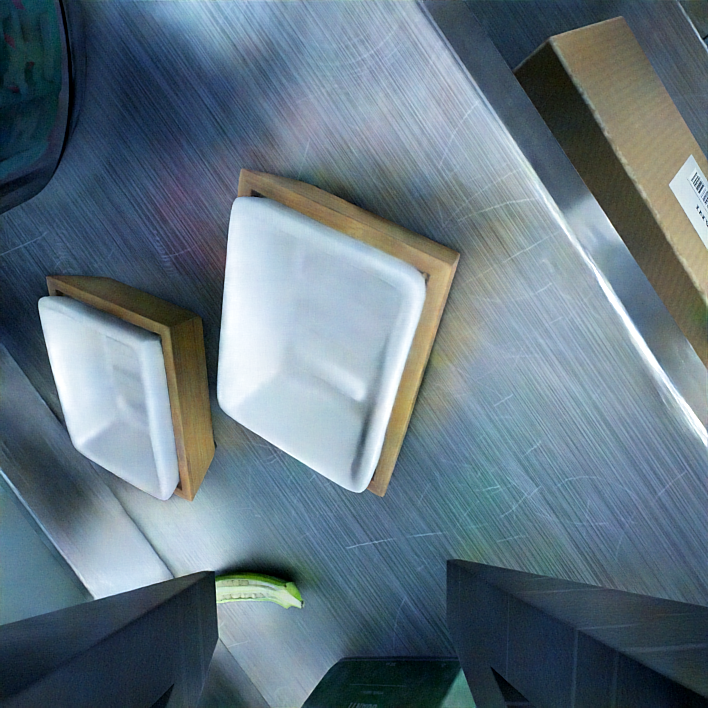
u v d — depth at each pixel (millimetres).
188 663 80
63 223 418
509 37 761
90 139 369
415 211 277
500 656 72
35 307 483
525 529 321
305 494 405
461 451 321
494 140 246
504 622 71
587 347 262
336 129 280
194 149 330
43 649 54
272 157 305
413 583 386
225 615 534
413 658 413
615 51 627
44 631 59
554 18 727
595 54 587
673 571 286
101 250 409
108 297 371
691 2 902
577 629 54
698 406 258
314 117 284
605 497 288
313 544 423
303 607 464
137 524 549
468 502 334
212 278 364
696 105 691
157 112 332
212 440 425
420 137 261
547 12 728
